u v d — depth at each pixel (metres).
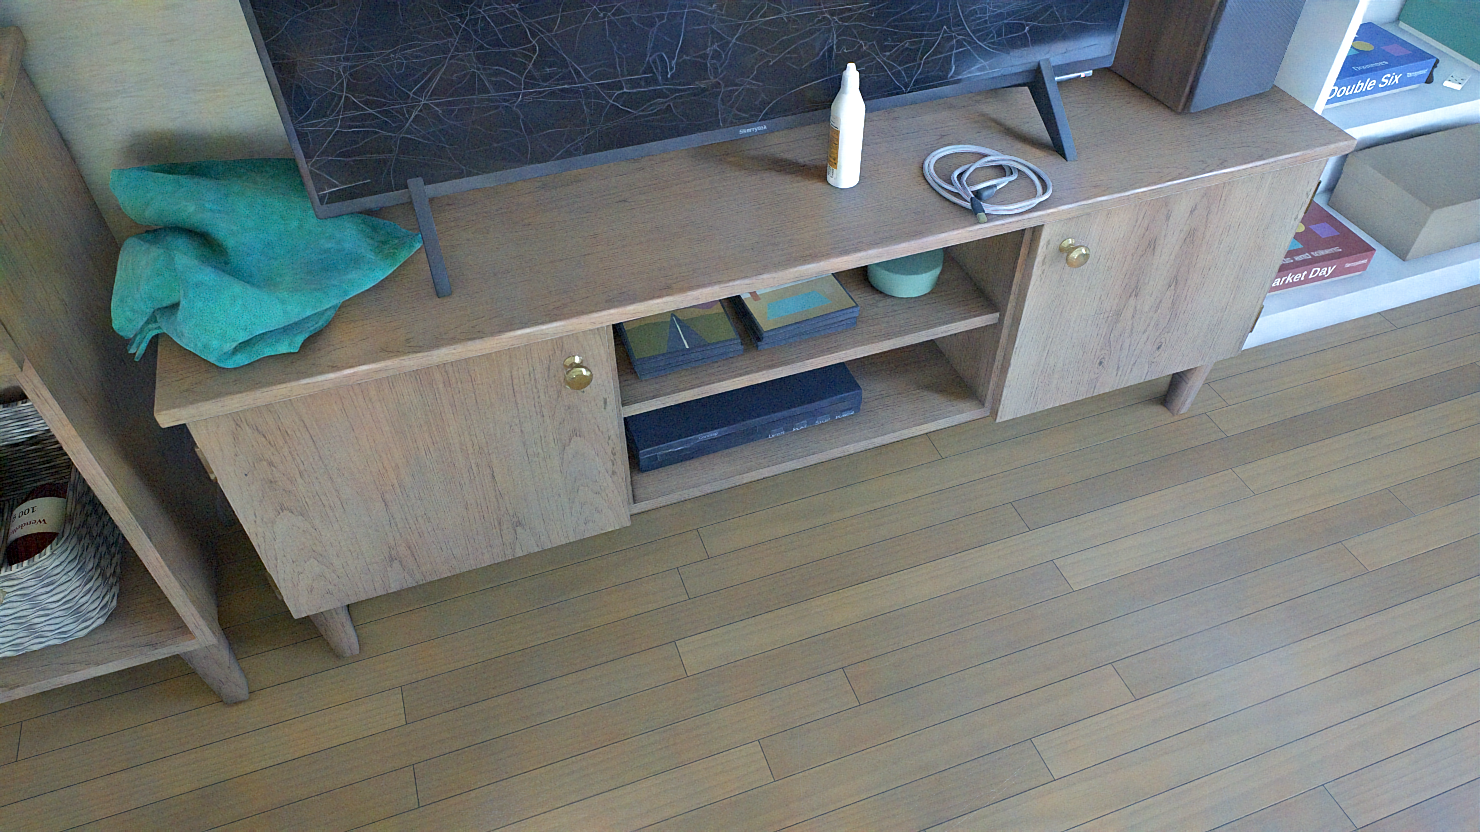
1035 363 1.389
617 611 1.414
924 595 1.429
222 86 1.187
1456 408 1.679
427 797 1.231
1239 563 1.464
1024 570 1.458
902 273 1.334
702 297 1.087
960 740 1.278
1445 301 1.871
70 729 1.296
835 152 1.181
